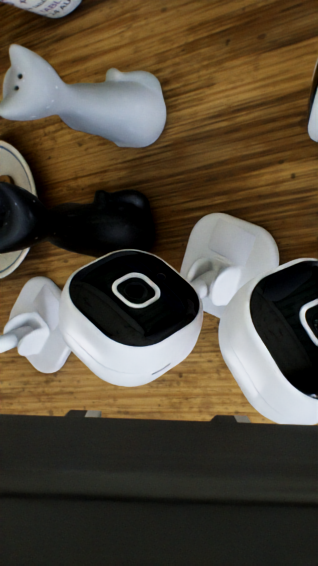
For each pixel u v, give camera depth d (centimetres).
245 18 43.4
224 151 44.5
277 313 30.7
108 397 50.4
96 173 50.6
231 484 9.1
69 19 51.8
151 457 9.7
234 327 31.1
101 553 7.7
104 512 8.6
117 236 45.1
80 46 51.2
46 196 53.5
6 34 55.7
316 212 41.0
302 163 41.4
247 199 43.6
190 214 46.0
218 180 44.8
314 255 41.1
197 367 46.0
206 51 45.1
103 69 50.0
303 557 7.7
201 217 45.6
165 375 47.5
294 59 41.6
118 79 44.8
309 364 30.1
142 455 9.7
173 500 8.9
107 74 44.9
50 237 42.9
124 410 49.6
